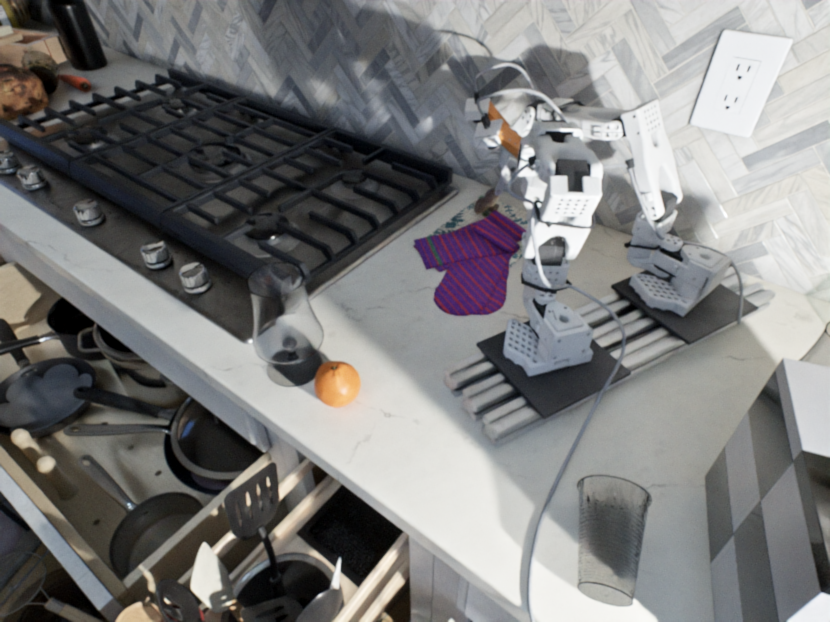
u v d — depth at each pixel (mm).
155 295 841
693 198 853
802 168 746
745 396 689
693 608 508
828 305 813
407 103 1100
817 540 364
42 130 1171
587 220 575
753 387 699
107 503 1033
